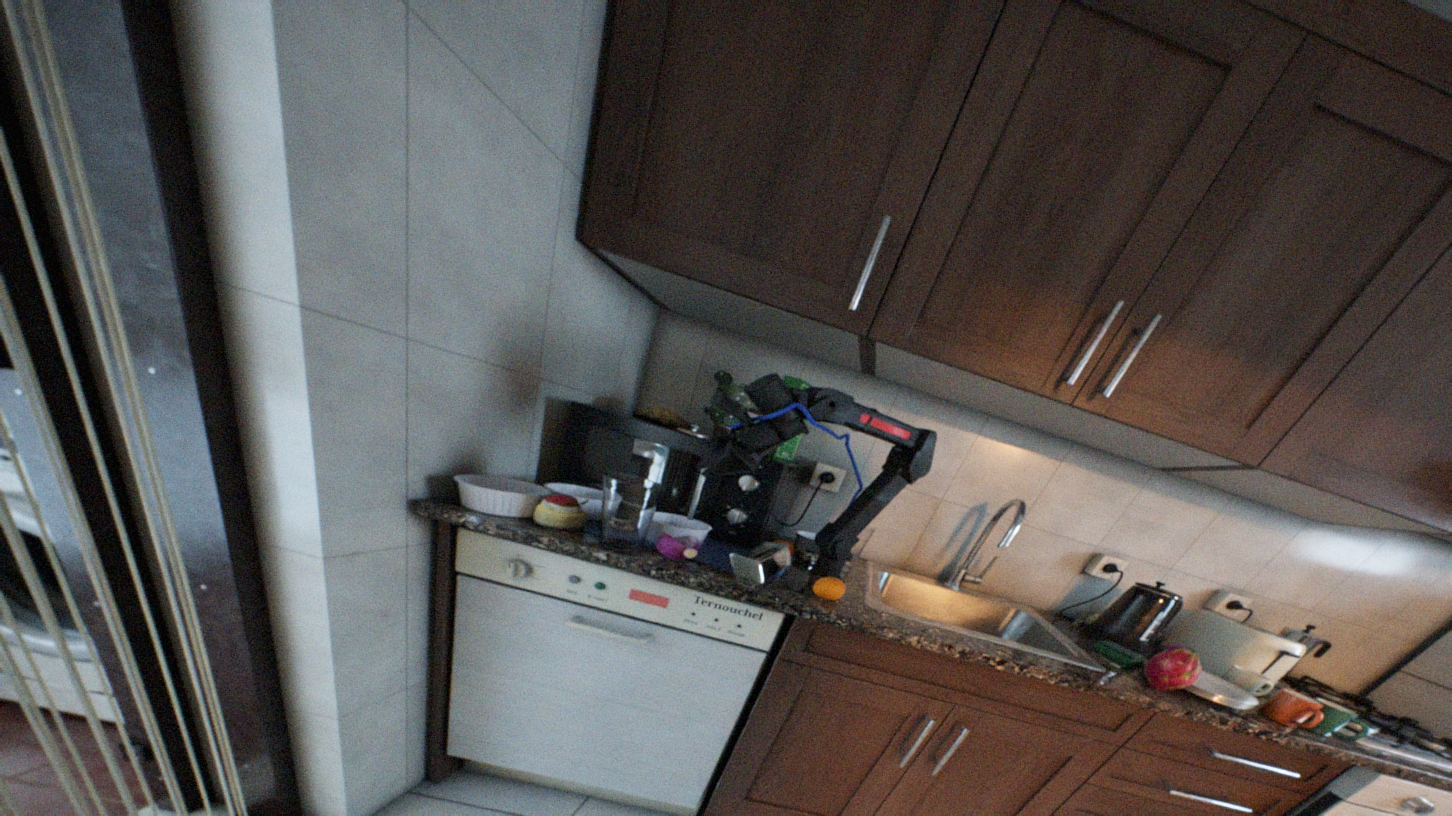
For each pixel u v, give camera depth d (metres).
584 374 0.937
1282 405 0.841
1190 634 1.226
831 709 0.916
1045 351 0.820
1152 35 0.637
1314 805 0.971
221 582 0.611
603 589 0.800
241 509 0.580
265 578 0.638
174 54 0.396
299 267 0.470
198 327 0.479
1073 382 0.800
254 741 0.749
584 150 0.710
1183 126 0.680
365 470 0.621
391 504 0.677
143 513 0.593
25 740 0.884
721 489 0.926
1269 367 0.820
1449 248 0.729
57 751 0.443
